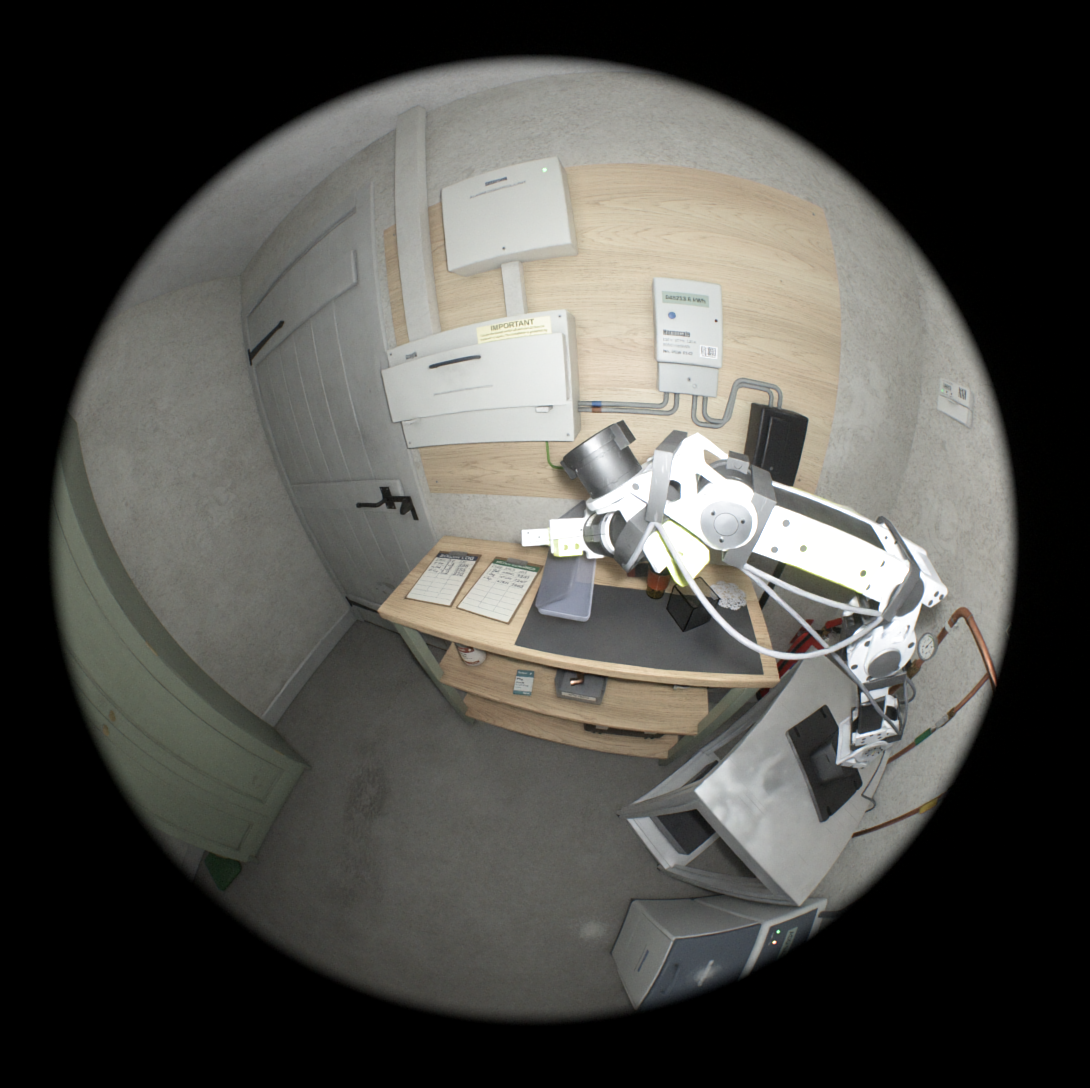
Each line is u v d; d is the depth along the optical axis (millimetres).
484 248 358
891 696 132
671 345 402
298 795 710
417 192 286
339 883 383
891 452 315
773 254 227
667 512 206
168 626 507
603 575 725
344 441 869
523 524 841
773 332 338
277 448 1034
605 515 304
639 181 225
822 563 138
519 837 713
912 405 208
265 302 559
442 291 489
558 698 817
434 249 419
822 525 134
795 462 418
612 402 524
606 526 293
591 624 598
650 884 460
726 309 355
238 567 937
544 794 869
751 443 462
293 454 1013
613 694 804
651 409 536
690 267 328
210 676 694
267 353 698
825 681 337
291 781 741
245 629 957
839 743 187
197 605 689
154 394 317
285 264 438
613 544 284
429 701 1267
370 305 535
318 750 957
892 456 317
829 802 144
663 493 195
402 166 220
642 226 302
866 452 364
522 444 677
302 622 1337
